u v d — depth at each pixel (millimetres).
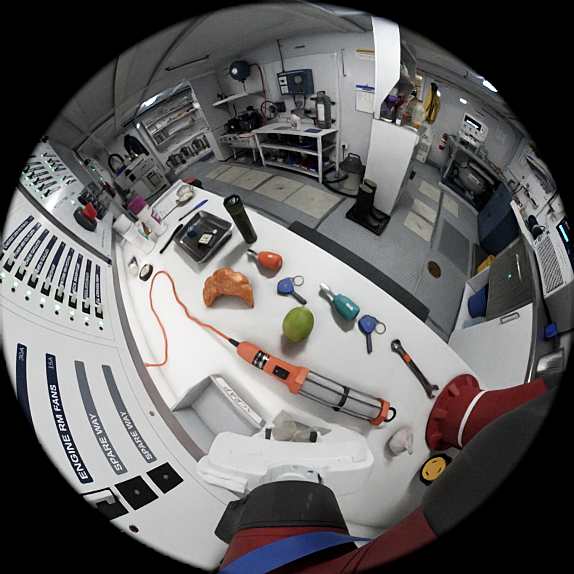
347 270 361
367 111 835
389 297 323
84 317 117
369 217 1342
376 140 823
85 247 197
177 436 128
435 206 1400
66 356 56
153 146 1959
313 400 255
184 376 327
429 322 1008
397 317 305
